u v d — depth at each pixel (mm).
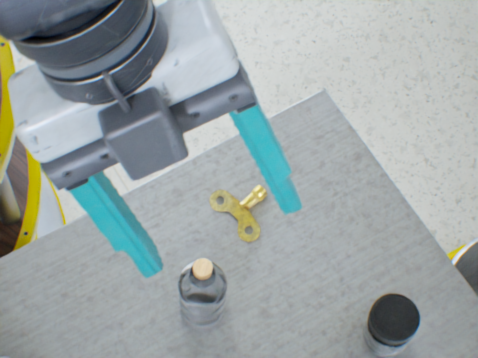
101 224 622
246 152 1041
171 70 545
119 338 961
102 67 524
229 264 993
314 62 2133
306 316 975
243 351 960
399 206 1022
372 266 997
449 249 1979
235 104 571
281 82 2112
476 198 2023
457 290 990
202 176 1029
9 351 953
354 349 964
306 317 975
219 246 1000
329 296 984
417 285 991
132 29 524
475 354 966
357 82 2117
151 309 973
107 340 960
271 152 616
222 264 993
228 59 550
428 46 2156
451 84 2122
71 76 528
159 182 1025
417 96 2108
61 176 576
